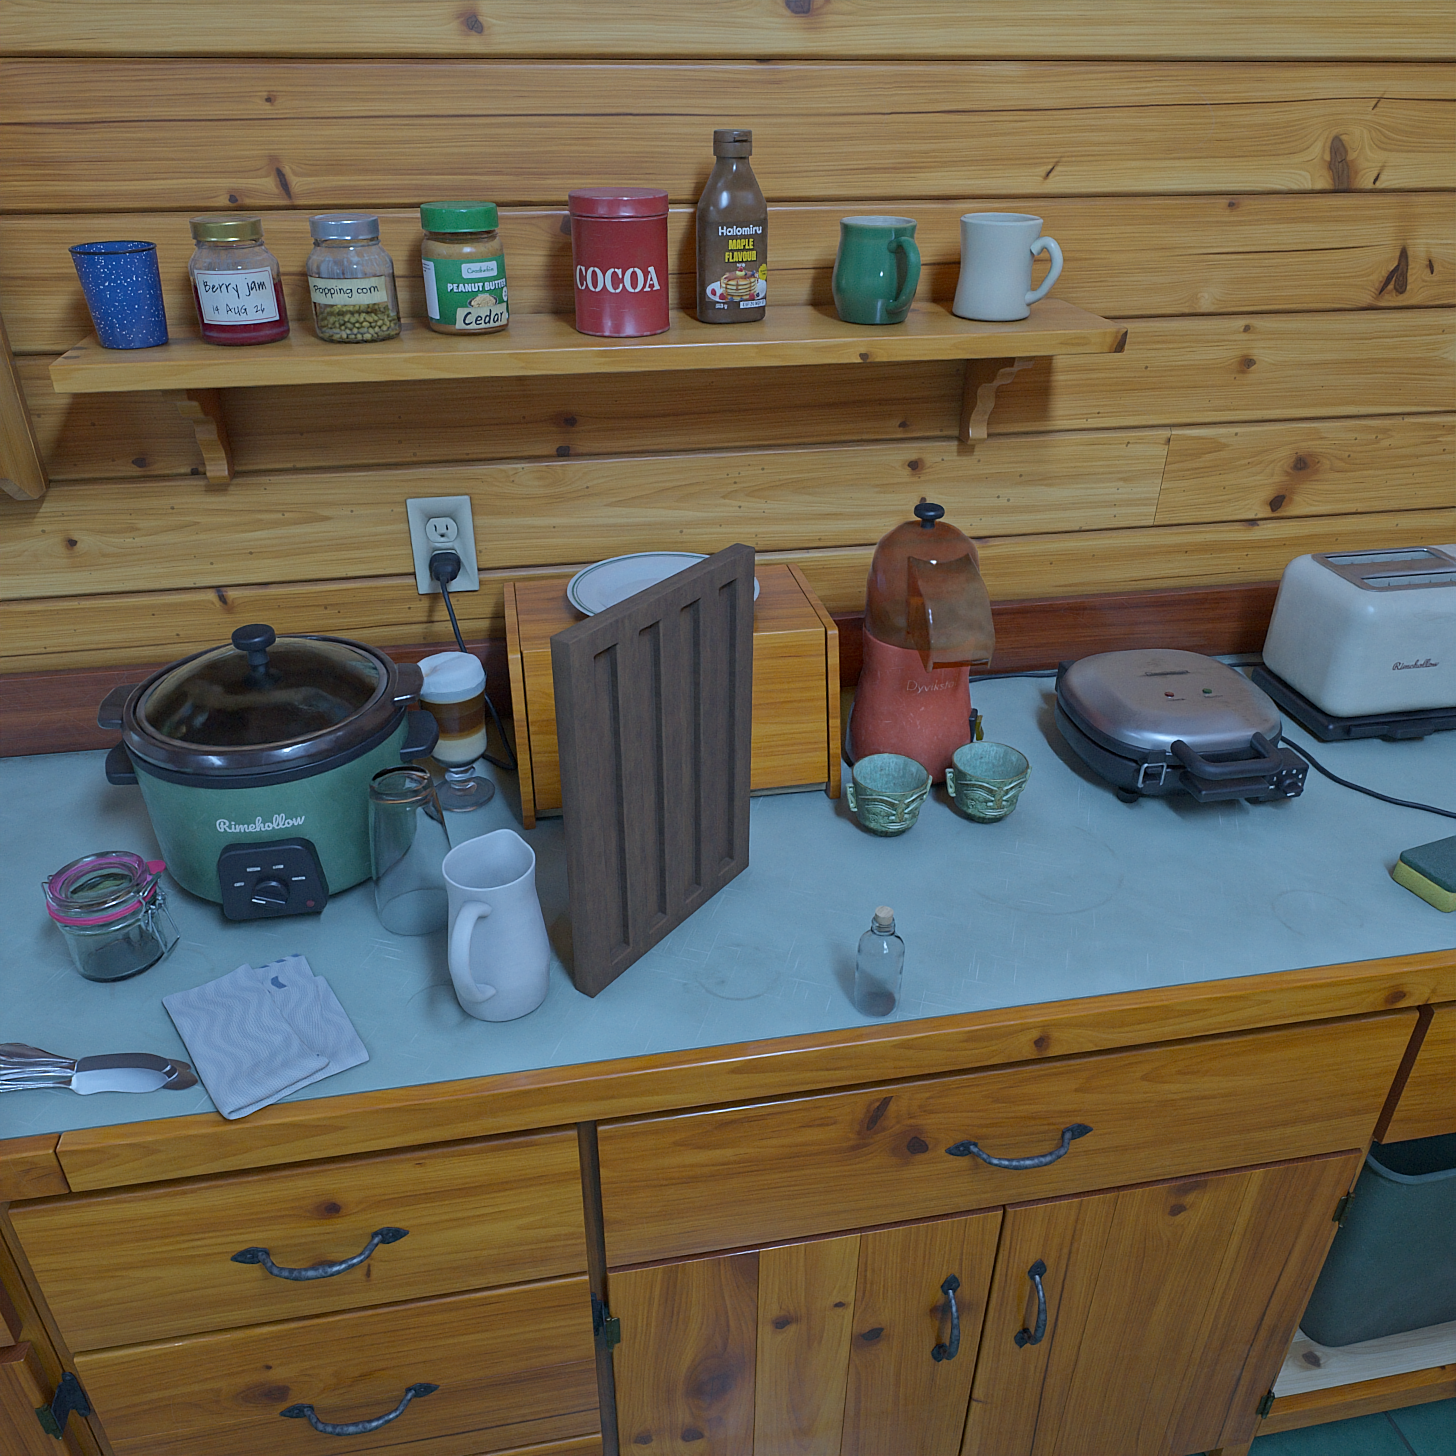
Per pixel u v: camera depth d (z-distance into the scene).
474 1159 0.993
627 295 1.133
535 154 1.185
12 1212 0.930
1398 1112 1.198
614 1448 1.274
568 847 0.962
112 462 1.255
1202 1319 1.325
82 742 1.383
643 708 0.980
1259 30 1.252
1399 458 1.541
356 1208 0.996
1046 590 1.542
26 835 1.242
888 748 1.302
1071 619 1.548
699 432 1.355
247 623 1.369
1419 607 1.335
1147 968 1.070
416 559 1.362
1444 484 1.573
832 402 1.366
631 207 1.094
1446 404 1.514
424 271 1.143
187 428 1.252
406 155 1.165
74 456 1.246
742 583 1.030
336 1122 0.925
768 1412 1.257
